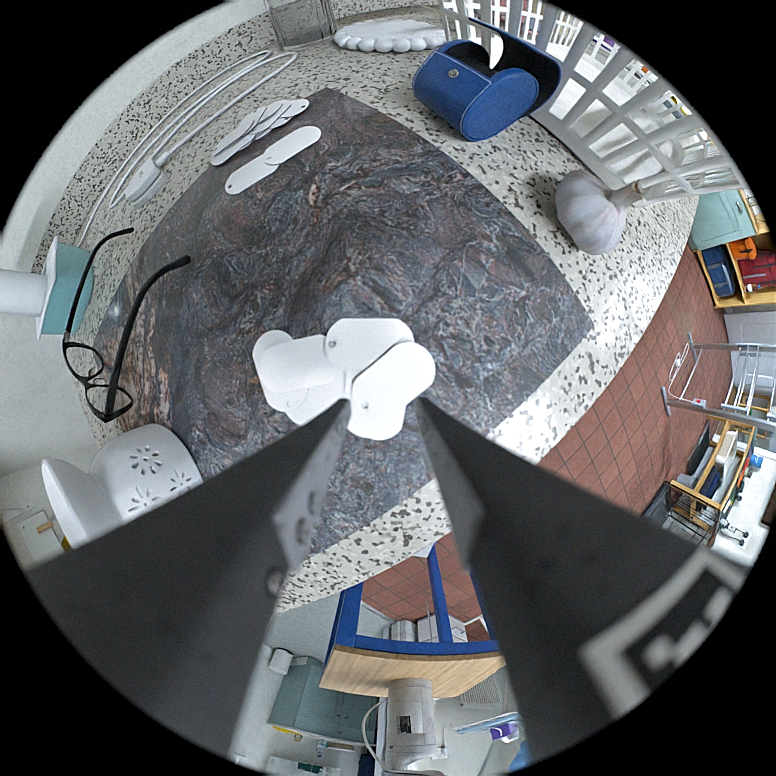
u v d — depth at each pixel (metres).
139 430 0.128
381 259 0.138
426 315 0.140
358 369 0.140
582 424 1.038
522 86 0.067
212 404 0.149
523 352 0.140
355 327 0.139
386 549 0.156
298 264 0.139
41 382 0.193
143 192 0.122
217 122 0.126
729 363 0.915
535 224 0.132
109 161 0.105
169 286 0.143
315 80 0.121
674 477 1.046
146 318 0.146
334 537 0.155
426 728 0.134
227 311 0.143
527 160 0.126
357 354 0.140
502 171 0.129
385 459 0.148
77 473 0.061
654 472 1.048
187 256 0.135
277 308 0.142
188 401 0.150
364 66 0.117
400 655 0.265
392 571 1.141
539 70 0.058
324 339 0.141
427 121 0.126
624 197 0.074
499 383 0.142
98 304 0.147
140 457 0.109
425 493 0.151
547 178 0.127
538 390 0.142
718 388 0.954
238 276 0.141
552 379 0.142
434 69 0.076
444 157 0.129
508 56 0.062
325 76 0.120
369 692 0.279
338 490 0.151
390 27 0.086
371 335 0.139
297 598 0.165
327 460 0.055
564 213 0.109
